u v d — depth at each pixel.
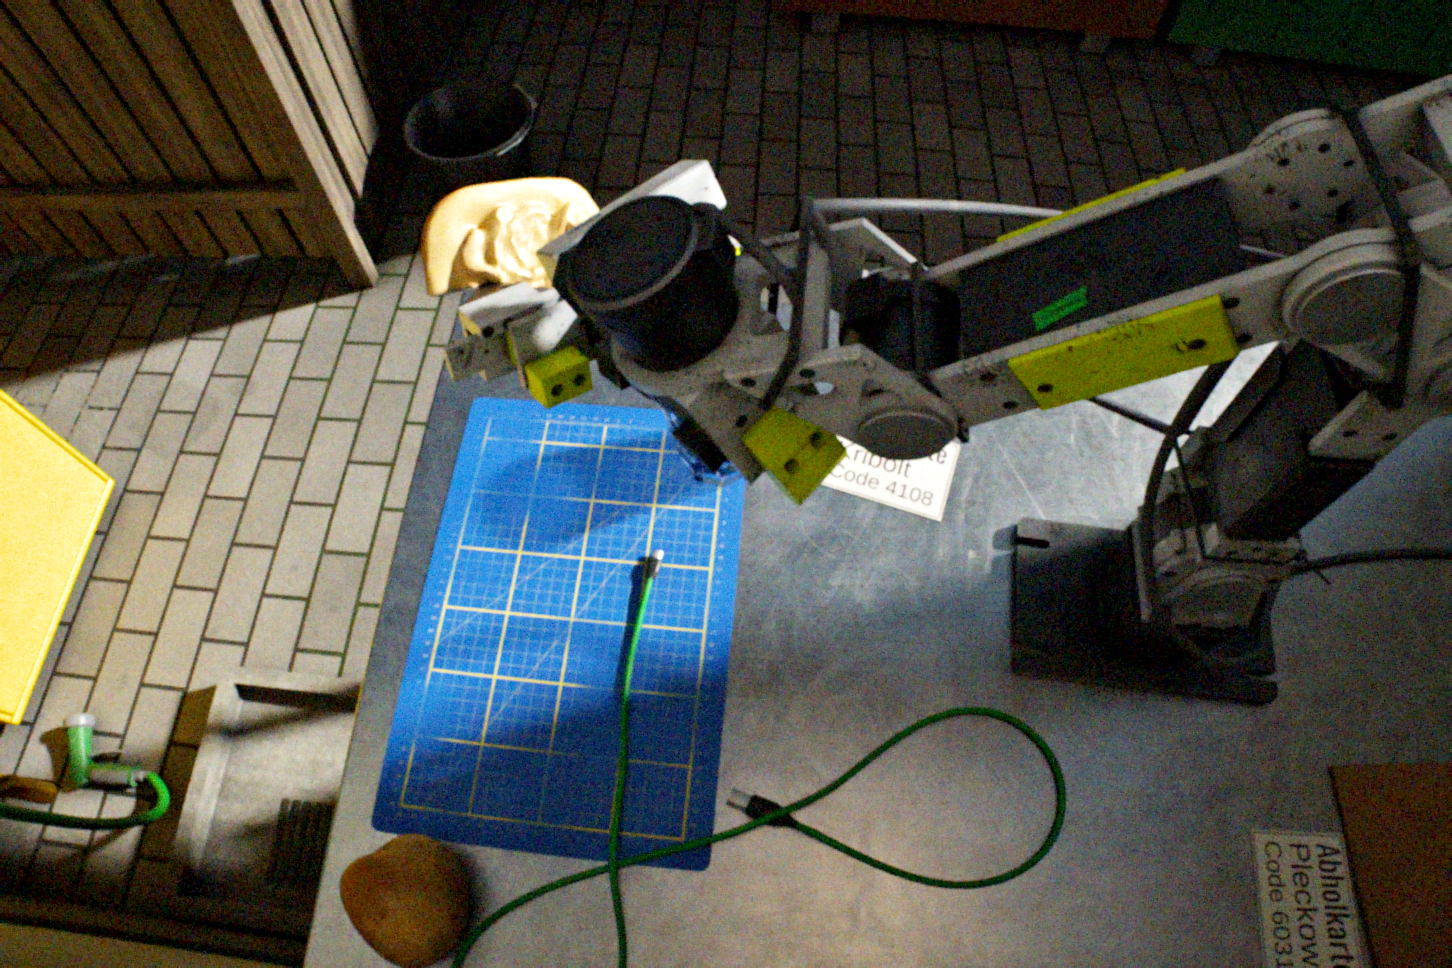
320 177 1.641
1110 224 0.337
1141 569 0.574
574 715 0.611
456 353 0.455
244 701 1.446
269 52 1.410
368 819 0.575
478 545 0.674
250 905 1.284
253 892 1.295
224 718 1.396
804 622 0.647
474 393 0.744
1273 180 0.311
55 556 1.494
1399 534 0.679
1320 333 0.288
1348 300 0.272
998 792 0.586
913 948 0.538
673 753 0.599
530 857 0.566
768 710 0.616
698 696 0.618
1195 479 0.501
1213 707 0.612
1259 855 0.559
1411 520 0.686
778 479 0.421
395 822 0.573
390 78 1.935
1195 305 0.296
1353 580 0.660
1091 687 0.621
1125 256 0.326
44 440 1.455
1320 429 0.368
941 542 0.678
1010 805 0.582
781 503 0.694
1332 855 0.558
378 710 0.613
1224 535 0.452
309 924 1.241
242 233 1.838
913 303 0.373
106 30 1.372
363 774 0.590
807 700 0.619
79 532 1.556
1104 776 0.590
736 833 0.562
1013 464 0.711
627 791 0.586
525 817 0.577
